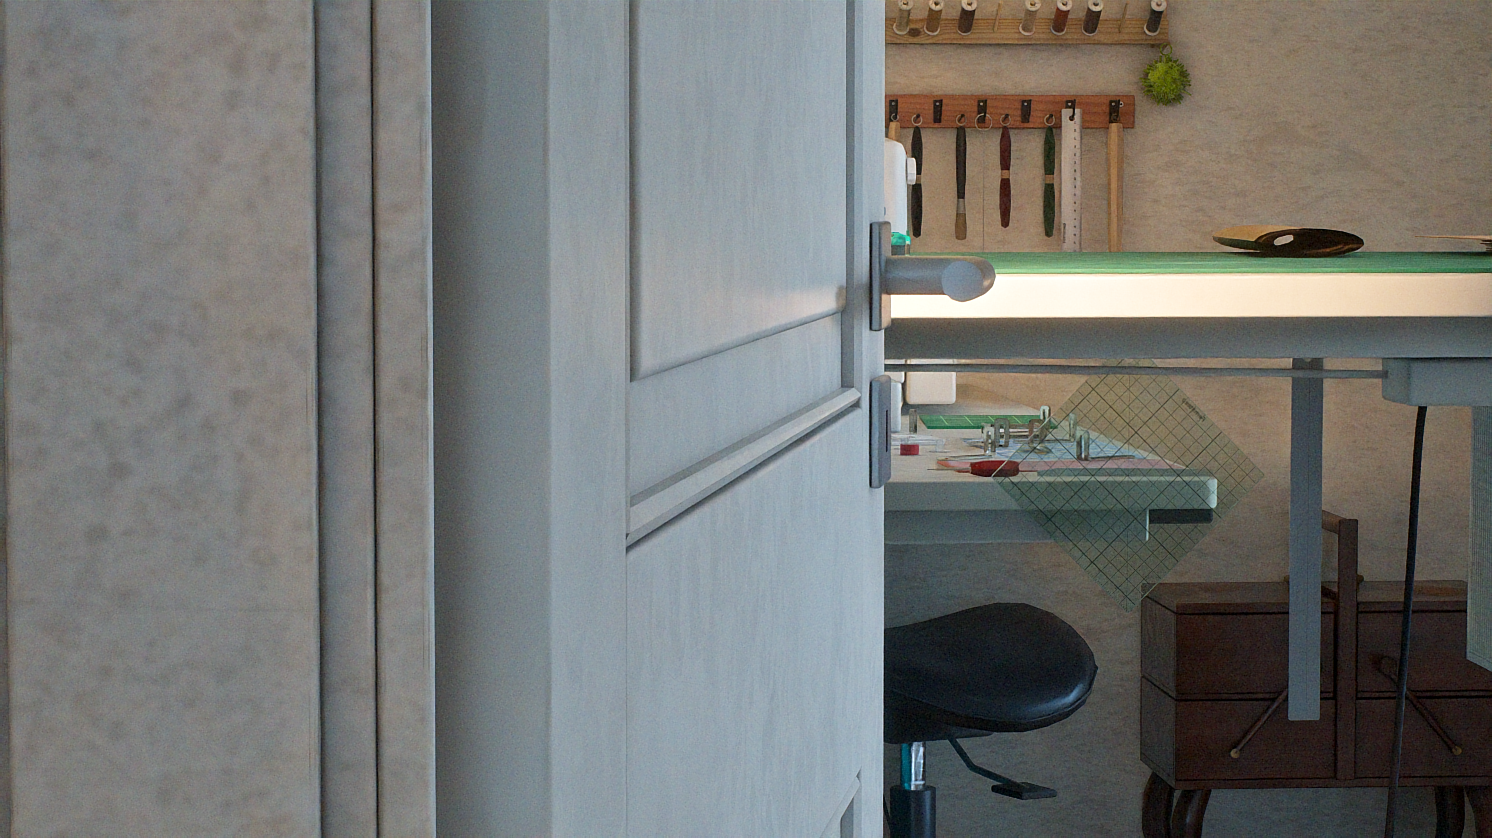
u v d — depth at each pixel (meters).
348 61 0.764
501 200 0.867
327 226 0.766
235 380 0.753
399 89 0.766
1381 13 4.525
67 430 0.751
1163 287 2.138
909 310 2.126
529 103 0.864
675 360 1.097
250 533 0.755
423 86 0.766
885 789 4.540
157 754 0.757
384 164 0.766
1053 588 4.540
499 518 0.872
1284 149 4.527
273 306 0.753
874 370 1.726
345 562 0.771
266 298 0.752
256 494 0.755
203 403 0.753
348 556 0.771
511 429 0.870
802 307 1.440
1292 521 2.918
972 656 3.766
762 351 1.360
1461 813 4.507
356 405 0.769
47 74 0.746
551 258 0.868
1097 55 4.500
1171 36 4.506
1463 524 4.577
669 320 1.081
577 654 0.909
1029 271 2.191
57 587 0.753
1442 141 4.542
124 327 0.750
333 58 0.764
